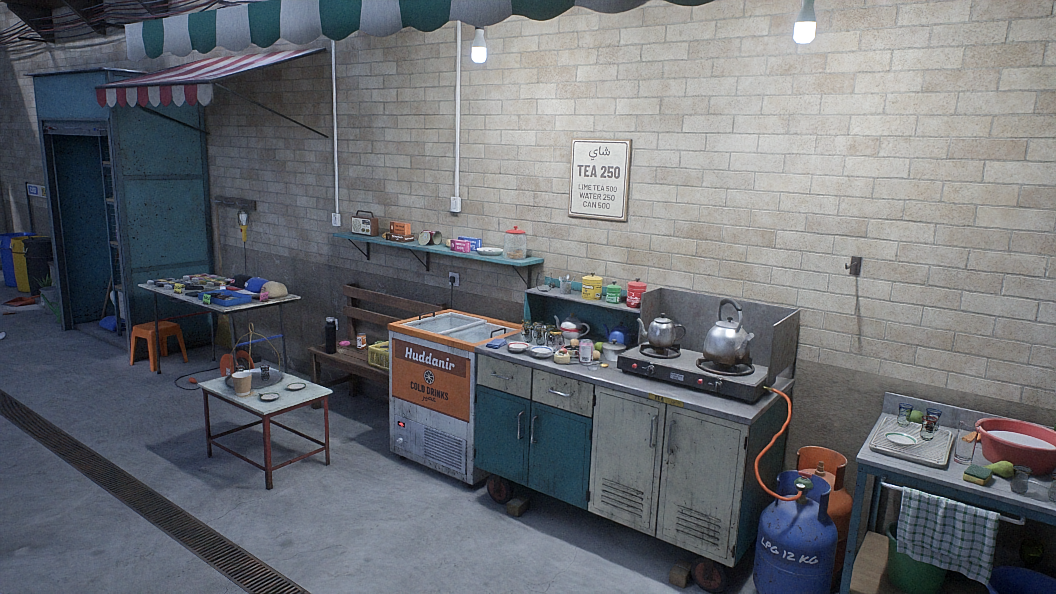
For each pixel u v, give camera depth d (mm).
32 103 7867
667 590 2891
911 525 2265
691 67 3172
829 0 2787
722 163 3153
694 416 2731
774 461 3025
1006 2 2448
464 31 3939
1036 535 2637
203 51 2998
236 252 5747
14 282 8055
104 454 3931
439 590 2835
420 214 4376
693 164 3237
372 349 4277
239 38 2843
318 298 5159
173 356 5736
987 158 2550
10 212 8834
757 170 3062
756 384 2718
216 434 4253
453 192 4178
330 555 3048
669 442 2773
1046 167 2450
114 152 5199
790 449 3164
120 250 5388
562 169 3681
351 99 4603
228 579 2856
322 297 5128
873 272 2841
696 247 3291
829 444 3055
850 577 2506
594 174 3553
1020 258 2536
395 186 4475
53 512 3311
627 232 3502
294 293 5335
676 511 2844
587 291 3458
